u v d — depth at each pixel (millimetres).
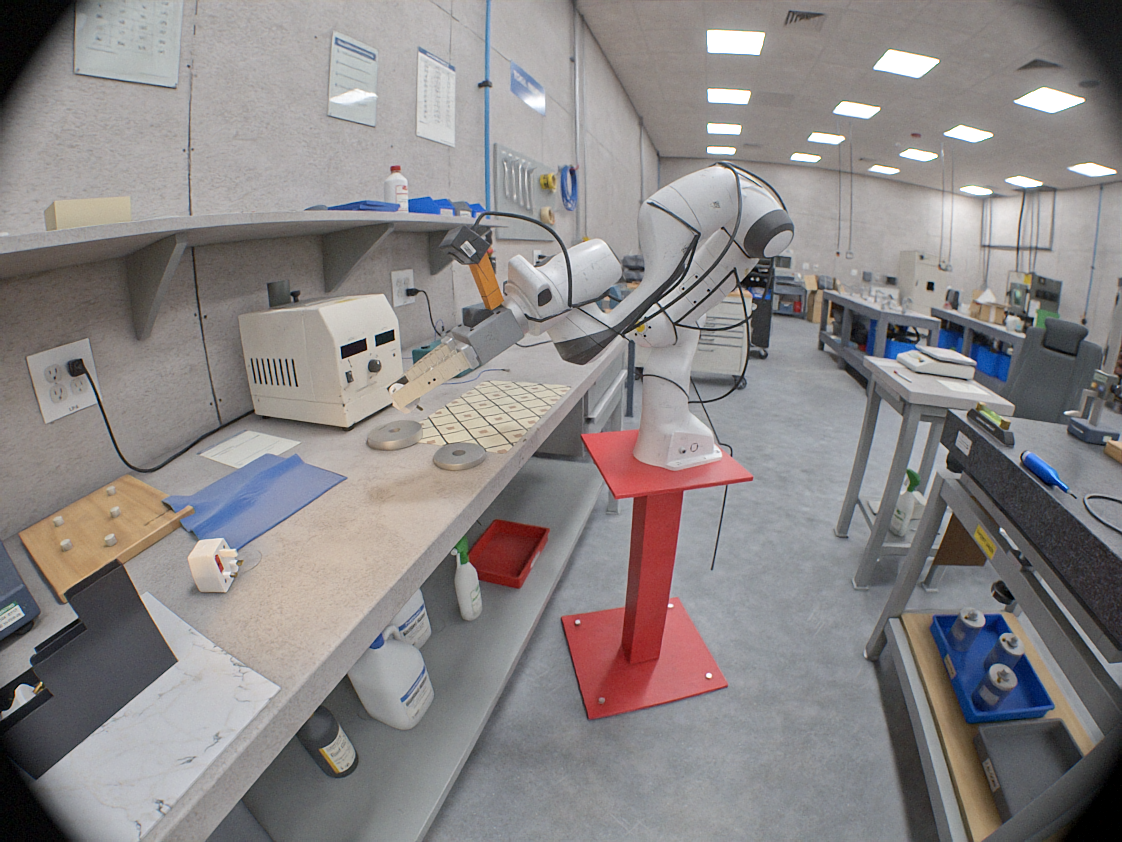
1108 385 655
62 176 435
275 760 732
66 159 432
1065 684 854
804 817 779
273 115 875
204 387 864
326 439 825
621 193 5399
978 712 697
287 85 880
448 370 583
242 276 925
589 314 723
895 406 1433
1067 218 4531
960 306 5039
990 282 7365
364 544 518
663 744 1066
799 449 2883
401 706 848
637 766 1004
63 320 504
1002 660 792
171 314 748
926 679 886
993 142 3928
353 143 1193
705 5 2730
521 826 839
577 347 735
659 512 1143
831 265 9132
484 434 840
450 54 1551
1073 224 4409
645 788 937
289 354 833
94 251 450
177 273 743
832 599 1549
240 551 480
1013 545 1627
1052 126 2798
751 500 2305
